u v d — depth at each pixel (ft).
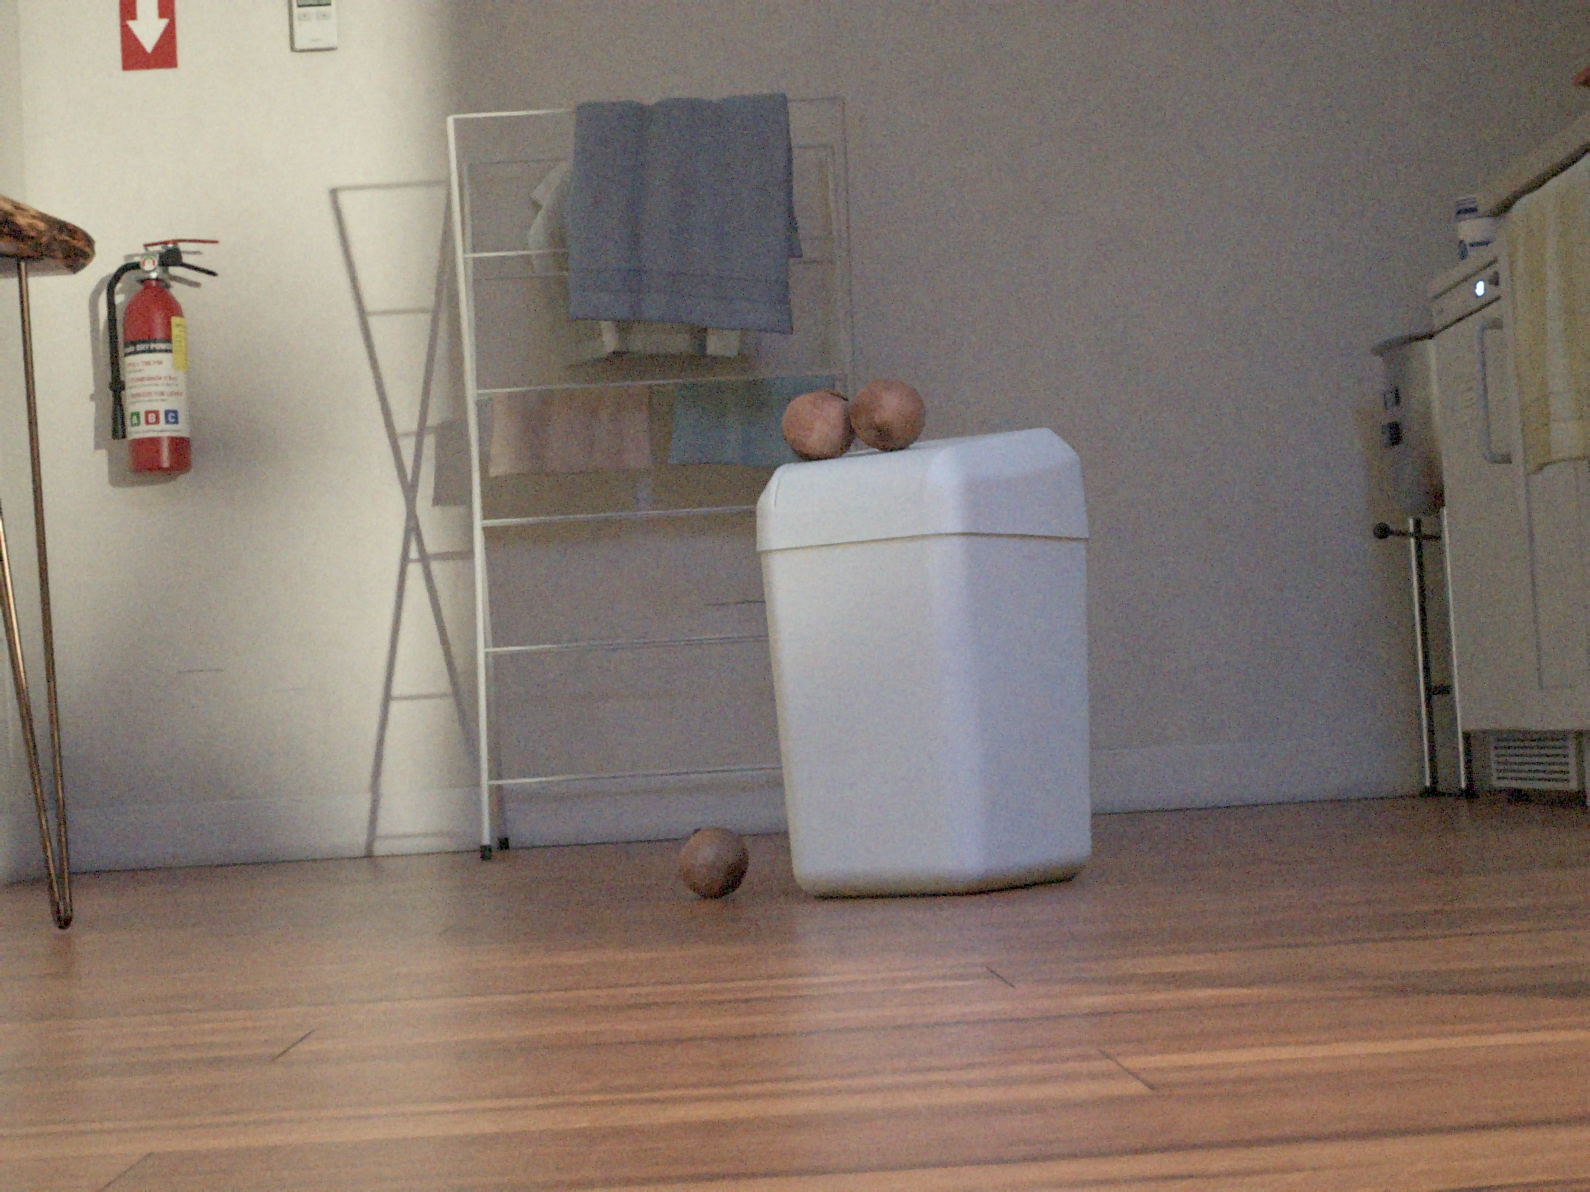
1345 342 18.359
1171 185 18.372
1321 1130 3.829
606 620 18.143
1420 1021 5.089
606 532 18.168
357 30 18.268
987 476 10.020
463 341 17.049
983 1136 3.964
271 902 12.415
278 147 18.219
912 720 9.937
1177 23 18.422
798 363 18.252
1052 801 10.268
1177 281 18.345
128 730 18.025
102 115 18.196
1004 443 10.259
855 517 10.024
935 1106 4.316
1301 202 18.392
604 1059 5.251
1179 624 18.246
